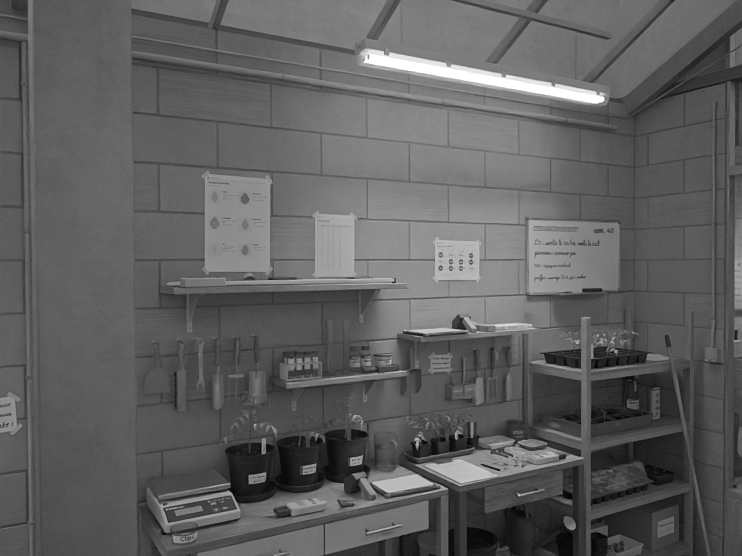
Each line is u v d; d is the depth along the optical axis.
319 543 2.521
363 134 3.186
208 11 2.994
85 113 0.851
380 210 3.241
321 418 3.093
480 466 3.139
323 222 3.081
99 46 0.859
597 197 4.029
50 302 0.834
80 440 0.854
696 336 3.846
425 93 3.368
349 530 2.588
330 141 3.096
